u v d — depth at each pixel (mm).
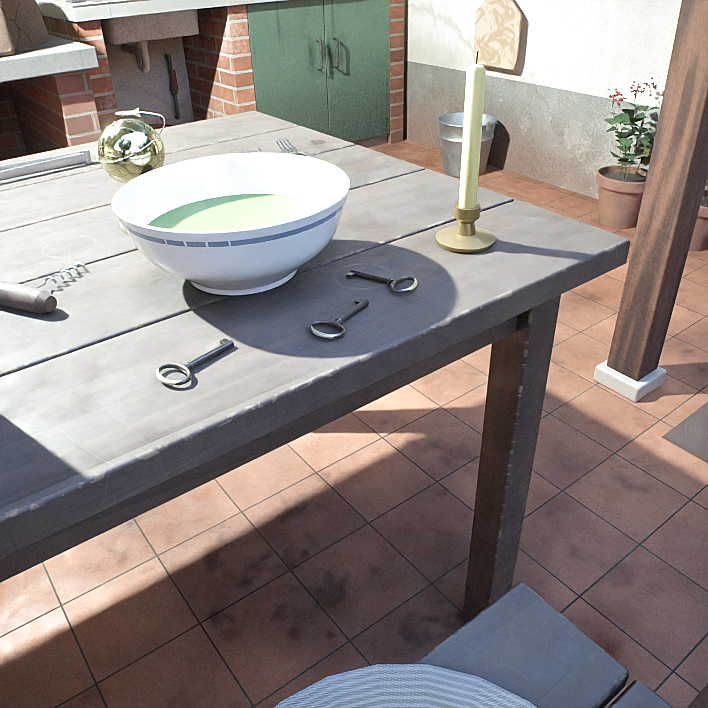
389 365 589
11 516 421
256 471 1542
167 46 3380
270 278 639
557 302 815
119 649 1158
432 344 614
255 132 1212
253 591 1259
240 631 1186
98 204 908
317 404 553
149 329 614
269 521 1410
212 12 3048
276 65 3196
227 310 641
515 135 3263
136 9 2671
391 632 1178
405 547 1342
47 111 2437
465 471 1525
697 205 1497
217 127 1253
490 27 3063
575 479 1492
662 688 1069
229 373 549
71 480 445
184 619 1209
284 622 1200
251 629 1189
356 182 954
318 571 1296
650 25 2525
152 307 650
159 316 634
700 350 1927
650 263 1561
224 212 724
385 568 1298
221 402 516
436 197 893
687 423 1643
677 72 1347
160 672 1120
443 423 1674
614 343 1732
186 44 3385
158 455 473
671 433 1613
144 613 1221
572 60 2857
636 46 2602
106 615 1218
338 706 606
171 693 1087
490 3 3013
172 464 484
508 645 666
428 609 1216
